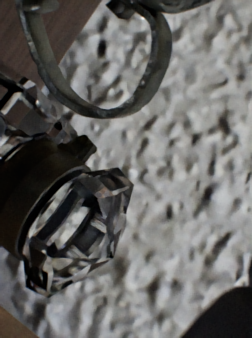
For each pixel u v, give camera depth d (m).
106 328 0.377
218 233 0.370
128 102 0.202
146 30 0.390
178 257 0.373
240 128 0.373
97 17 0.397
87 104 0.212
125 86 0.389
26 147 0.291
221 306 0.054
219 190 0.372
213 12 0.382
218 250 0.369
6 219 0.286
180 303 0.370
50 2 0.212
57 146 0.298
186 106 0.380
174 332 0.369
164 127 0.382
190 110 0.380
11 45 0.340
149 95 0.204
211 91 0.378
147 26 0.390
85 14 0.370
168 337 0.370
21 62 0.352
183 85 0.382
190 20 0.385
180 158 0.378
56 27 0.358
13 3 0.325
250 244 0.365
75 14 0.363
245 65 0.375
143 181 0.381
